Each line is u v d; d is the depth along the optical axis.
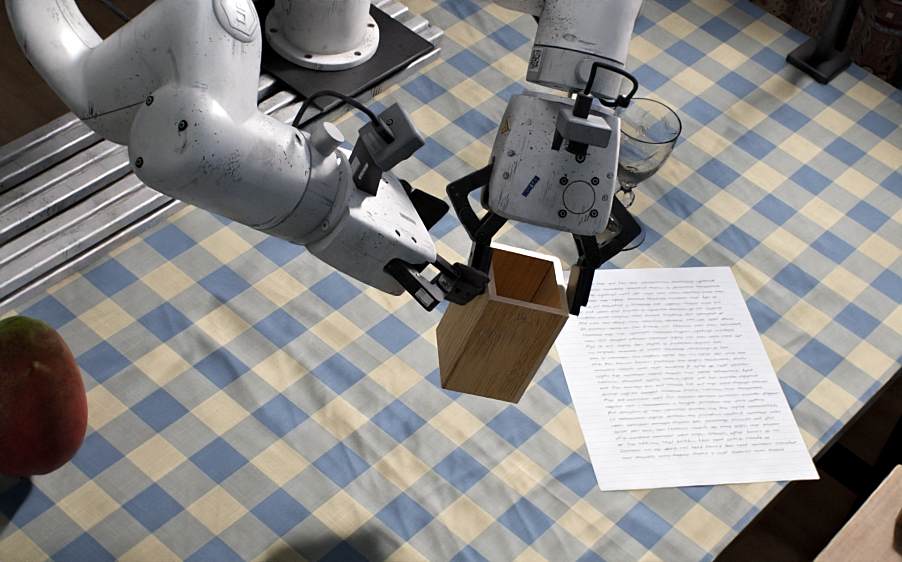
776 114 1.953
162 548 1.395
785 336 1.693
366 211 1.166
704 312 1.698
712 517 1.512
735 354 1.662
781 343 1.685
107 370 1.521
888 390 2.753
